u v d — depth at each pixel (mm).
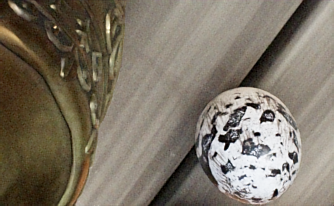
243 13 199
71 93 121
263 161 184
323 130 222
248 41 204
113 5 152
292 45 207
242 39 203
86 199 224
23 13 117
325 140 224
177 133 216
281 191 188
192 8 197
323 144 225
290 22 211
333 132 223
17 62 116
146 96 208
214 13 198
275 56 211
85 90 125
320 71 212
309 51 208
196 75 207
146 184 224
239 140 186
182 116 213
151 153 218
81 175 129
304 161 227
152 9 195
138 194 225
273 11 200
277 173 185
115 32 152
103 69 144
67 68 121
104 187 223
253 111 190
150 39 200
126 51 201
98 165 218
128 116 211
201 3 196
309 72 211
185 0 195
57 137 123
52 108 121
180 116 213
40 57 117
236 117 190
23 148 118
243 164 185
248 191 186
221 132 190
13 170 118
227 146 187
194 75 207
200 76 207
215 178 192
